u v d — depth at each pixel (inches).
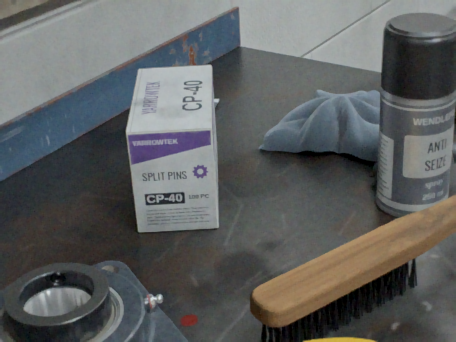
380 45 58.22
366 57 56.73
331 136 30.56
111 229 27.05
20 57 30.97
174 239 26.36
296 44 48.20
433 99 24.80
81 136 33.20
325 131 30.53
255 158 30.88
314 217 27.11
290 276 21.41
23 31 30.80
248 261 25.12
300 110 31.70
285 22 46.58
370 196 28.11
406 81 24.61
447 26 24.36
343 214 27.19
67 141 32.60
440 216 23.58
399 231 23.00
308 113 31.65
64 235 26.86
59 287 21.84
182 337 21.21
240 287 24.00
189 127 25.17
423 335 21.81
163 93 27.54
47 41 31.91
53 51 32.30
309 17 48.75
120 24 35.16
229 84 37.15
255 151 31.37
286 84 36.85
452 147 28.17
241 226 26.84
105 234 26.80
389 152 26.05
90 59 34.13
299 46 48.55
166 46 36.44
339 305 22.29
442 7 66.71
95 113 33.59
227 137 32.52
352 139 30.16
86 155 31.73
